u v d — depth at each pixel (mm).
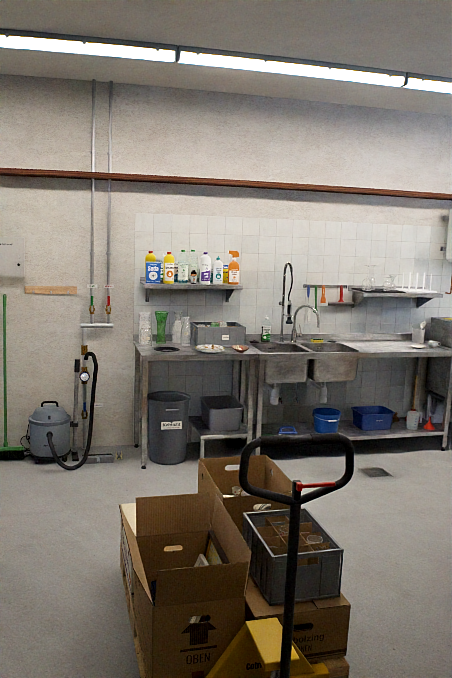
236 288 5129
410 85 4259
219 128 5145
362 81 4205
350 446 1932
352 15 3174
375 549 3727
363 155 5494
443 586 3334
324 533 2632
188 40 3723
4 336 4917
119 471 4800
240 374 5486
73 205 4962
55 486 4467
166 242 5186
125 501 4272
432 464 5184
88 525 3899
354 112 5408
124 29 3544
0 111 4712
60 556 3510
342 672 2468
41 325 5055
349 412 5871
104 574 3346
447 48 3642
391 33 3428
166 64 4292
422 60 3923
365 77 4158
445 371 5621
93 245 4990
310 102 5297
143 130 4998
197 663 2333
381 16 3166
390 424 5486
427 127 5600
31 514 4011
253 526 2648
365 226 5601
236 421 5077
